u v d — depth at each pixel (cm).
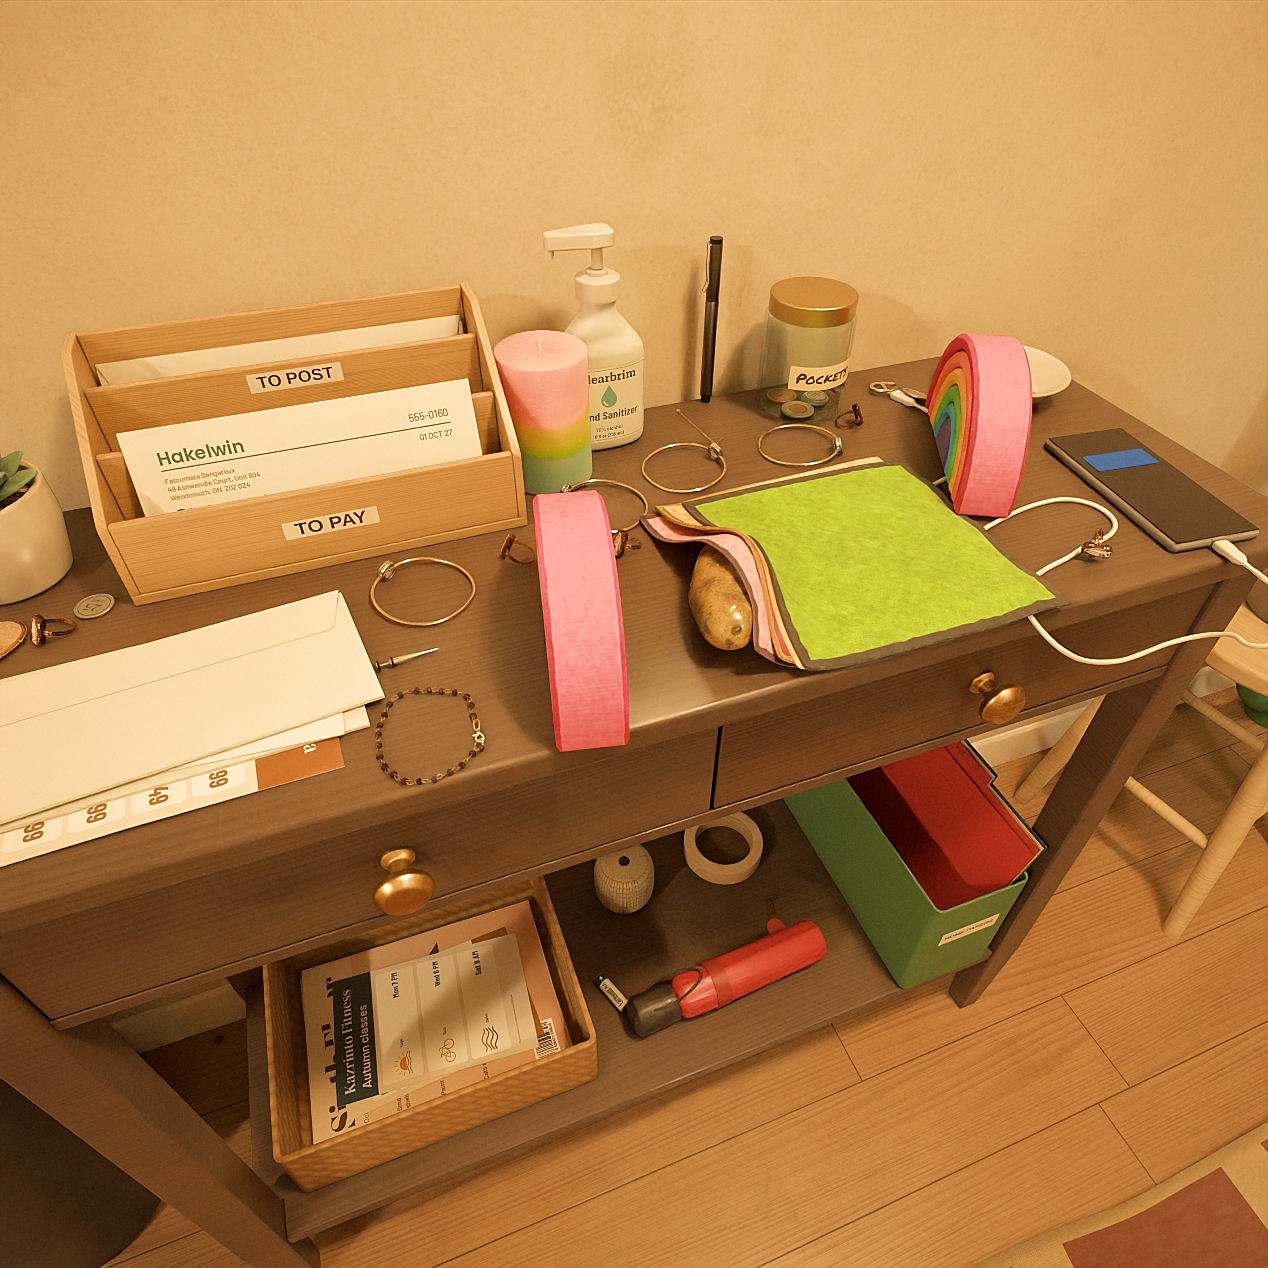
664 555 58.5
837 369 68.9
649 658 51.0
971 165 71.9
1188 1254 94.6
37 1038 48.0
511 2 53.2
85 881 39.8
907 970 97.1
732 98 61.6
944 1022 114.1
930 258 76.4
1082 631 61.4
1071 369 91.9
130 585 53.2
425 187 58.2
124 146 51.0
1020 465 59.1
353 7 50.6
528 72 56.0
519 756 45.4
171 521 51.4
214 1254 94.7
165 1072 108.8
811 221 70.0
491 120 57.0
